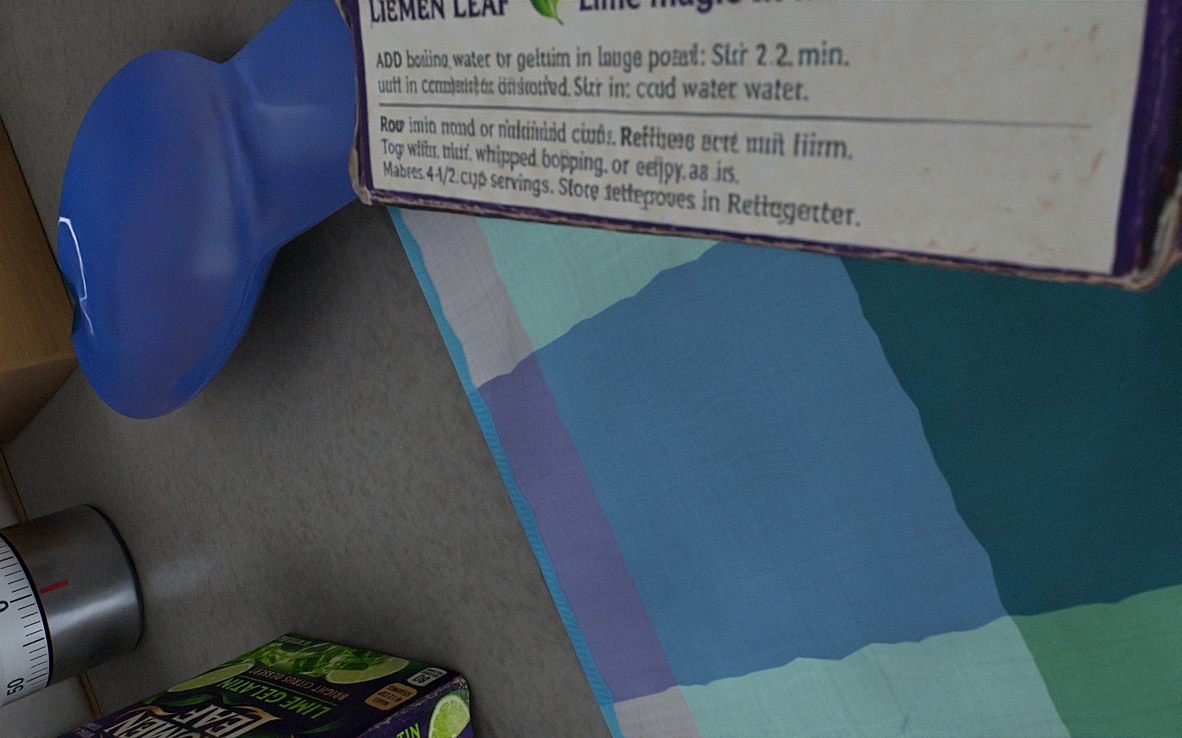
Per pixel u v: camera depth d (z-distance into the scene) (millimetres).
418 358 239
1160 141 63
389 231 236
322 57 221
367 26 110
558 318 204
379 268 241
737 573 187
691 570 195
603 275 193
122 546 383
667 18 84
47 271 366
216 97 252
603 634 215
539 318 208
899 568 164
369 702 245
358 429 262
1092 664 147
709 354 181
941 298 150
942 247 72
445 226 221
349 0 111
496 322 217
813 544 175
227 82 243
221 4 262
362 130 115
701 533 191
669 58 84
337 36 216
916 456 158
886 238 75
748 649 189
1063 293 138
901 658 168
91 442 385
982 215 70
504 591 236
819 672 180
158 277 297
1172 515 135
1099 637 145
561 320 203
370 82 112
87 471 395
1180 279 129
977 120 68
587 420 205
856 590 171
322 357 266
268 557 310
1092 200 65
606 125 90
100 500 392
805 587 178
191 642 363
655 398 191
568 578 219
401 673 258
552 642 228
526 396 215
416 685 250
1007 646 155
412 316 237
